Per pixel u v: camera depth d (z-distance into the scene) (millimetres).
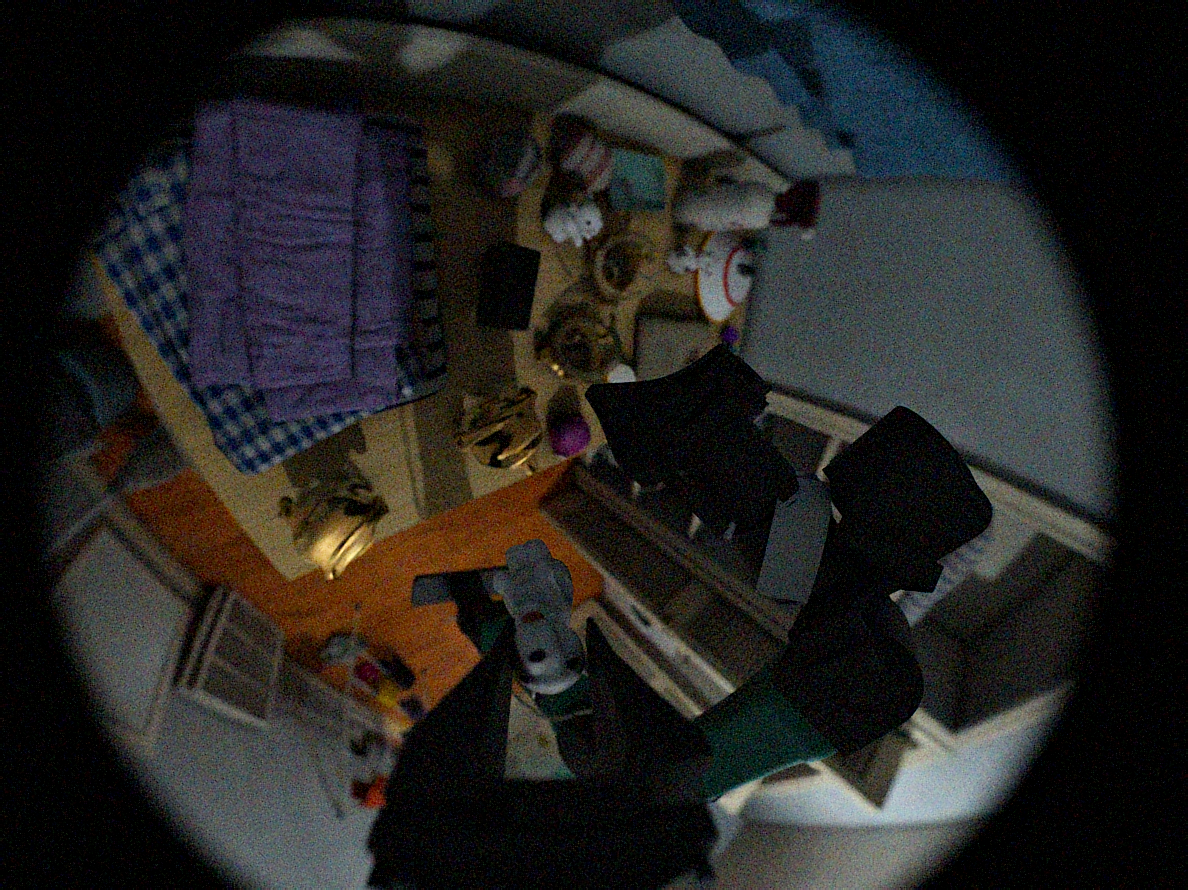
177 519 714
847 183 397
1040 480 295
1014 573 514
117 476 433
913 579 93
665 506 1483
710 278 536
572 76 193
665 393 193
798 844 1035
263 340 164
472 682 87
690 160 396
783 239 559
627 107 250
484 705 78
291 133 108
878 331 485
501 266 288
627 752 68
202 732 522
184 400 194
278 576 1048
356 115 123
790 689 123
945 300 357
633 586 1309
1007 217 217
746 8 64
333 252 166
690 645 1054
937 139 117
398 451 369
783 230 549
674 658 2346
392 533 412
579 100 236
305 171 128
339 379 214
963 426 402
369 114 165
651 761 60
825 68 97
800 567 132
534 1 120
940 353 399
